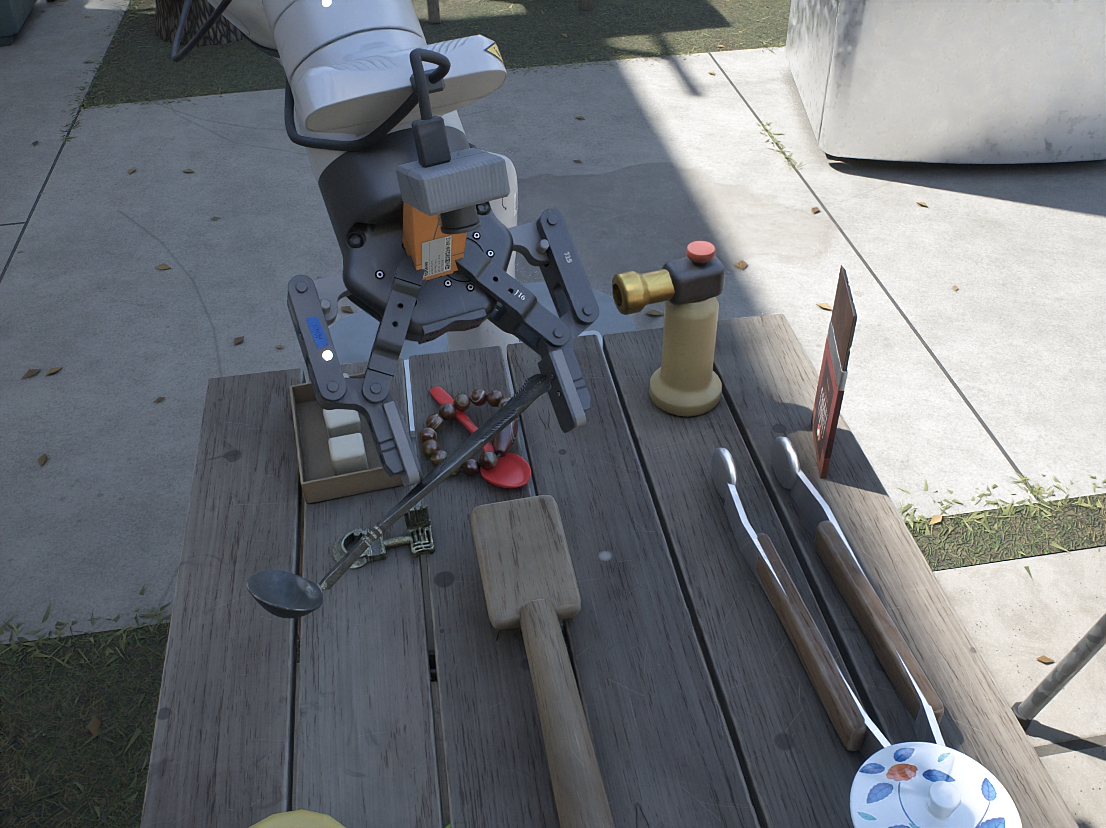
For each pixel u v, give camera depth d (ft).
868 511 2.465
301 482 2.484
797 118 8.814
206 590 2.323
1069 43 7.225
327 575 1.482
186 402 6.047
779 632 2.202
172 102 9.390
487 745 2.009
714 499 2.512
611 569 2.345
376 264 1.554
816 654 2.052
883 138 7.796
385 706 2.085
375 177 1.505
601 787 1.840
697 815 1.886
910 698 2.006
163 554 5.129
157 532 5.246
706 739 2.006
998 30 7.178
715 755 1.979
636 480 2.565
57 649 4.689
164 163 8.443
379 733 2.037
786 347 2.971
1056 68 7.343
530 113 9.007
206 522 2.487
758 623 2.222
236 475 2.611
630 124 8.791
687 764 1.965
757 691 2.091
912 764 1.633
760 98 9.145
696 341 2.617
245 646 2.202
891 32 7.288
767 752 1.984
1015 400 5.888
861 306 6.641
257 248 7.367
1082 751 4.185
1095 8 7.069
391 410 1.517
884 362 6.186
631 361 2.942
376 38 1.540
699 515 2.473
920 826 1.545
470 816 1.897
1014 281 6.825
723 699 2.095
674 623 2.224
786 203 7.689
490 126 8.823
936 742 1.893
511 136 8.664
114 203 7.940
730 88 9.326
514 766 1.973
